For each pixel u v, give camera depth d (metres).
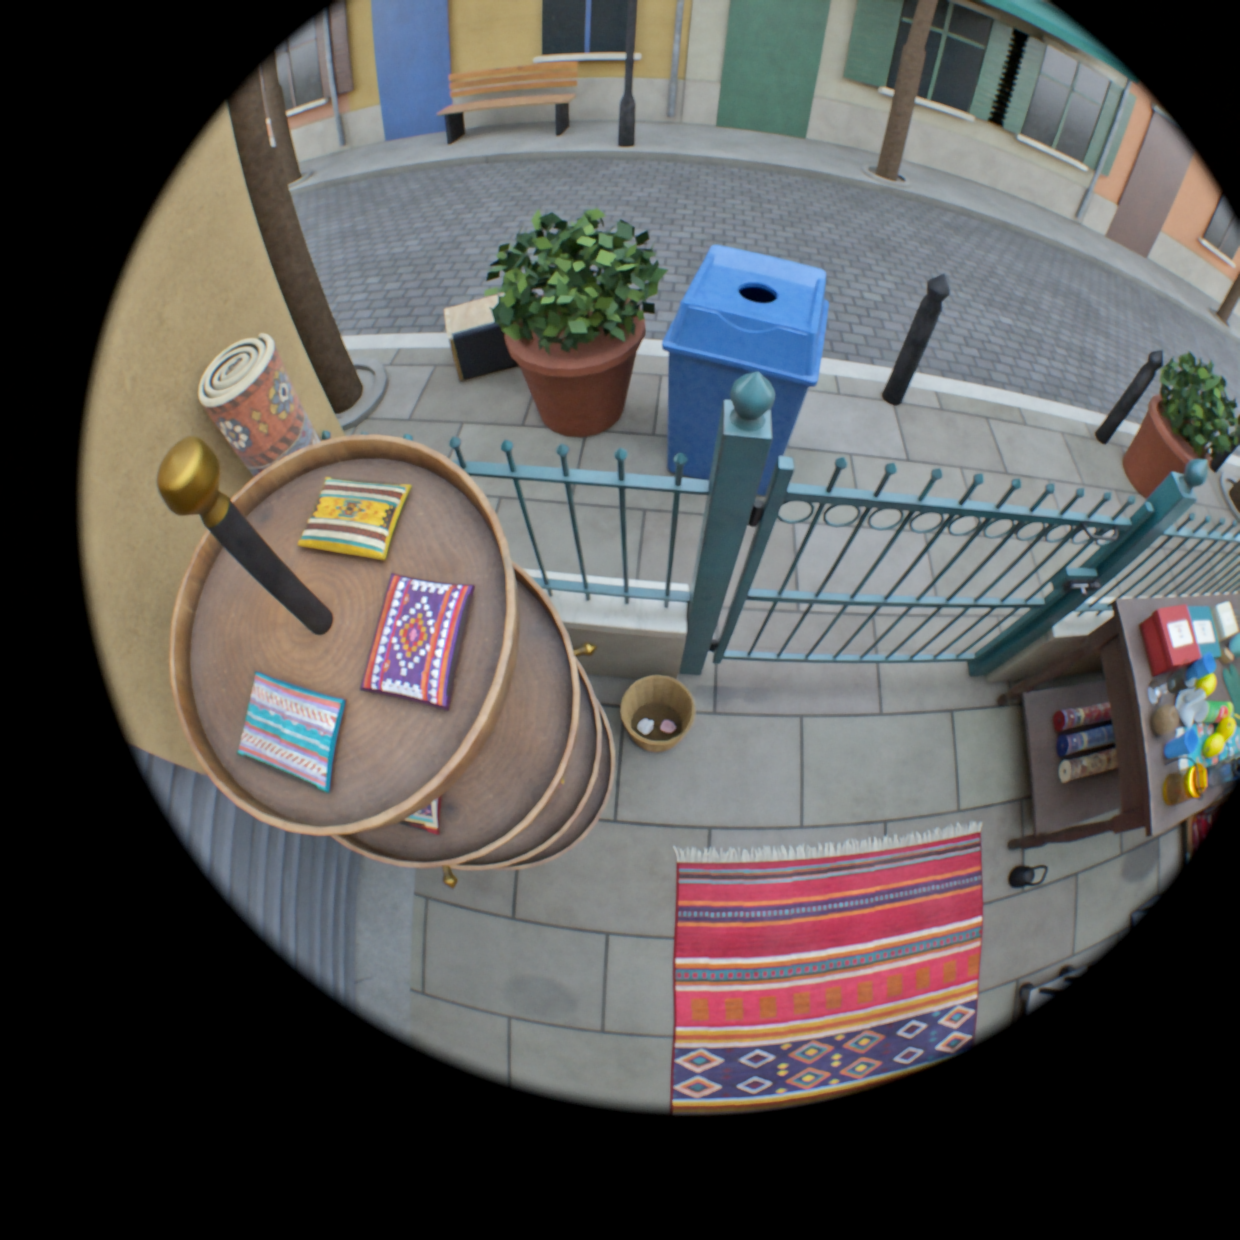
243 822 0.761
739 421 0.864
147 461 0.465
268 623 0.445
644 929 1.302
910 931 1.291
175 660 0.369
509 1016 1.040
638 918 1.324
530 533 1.193
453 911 1.249
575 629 1.466
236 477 0.690
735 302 1.718
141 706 0.416
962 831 1.509
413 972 1.072
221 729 0.366
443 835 0.562
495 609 0.492
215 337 0.582
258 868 0.763
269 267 0.678
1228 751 0.883
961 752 1.694
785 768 1.658
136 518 0.446
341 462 0.574
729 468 0.926
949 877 1.406
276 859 0.850
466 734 0.420
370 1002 0.944
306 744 0.365
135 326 0.394
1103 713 1.514
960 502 1.031
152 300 0.416
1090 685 1.654
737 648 1.903
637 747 1.670
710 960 1.244
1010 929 1.250
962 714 1.783
